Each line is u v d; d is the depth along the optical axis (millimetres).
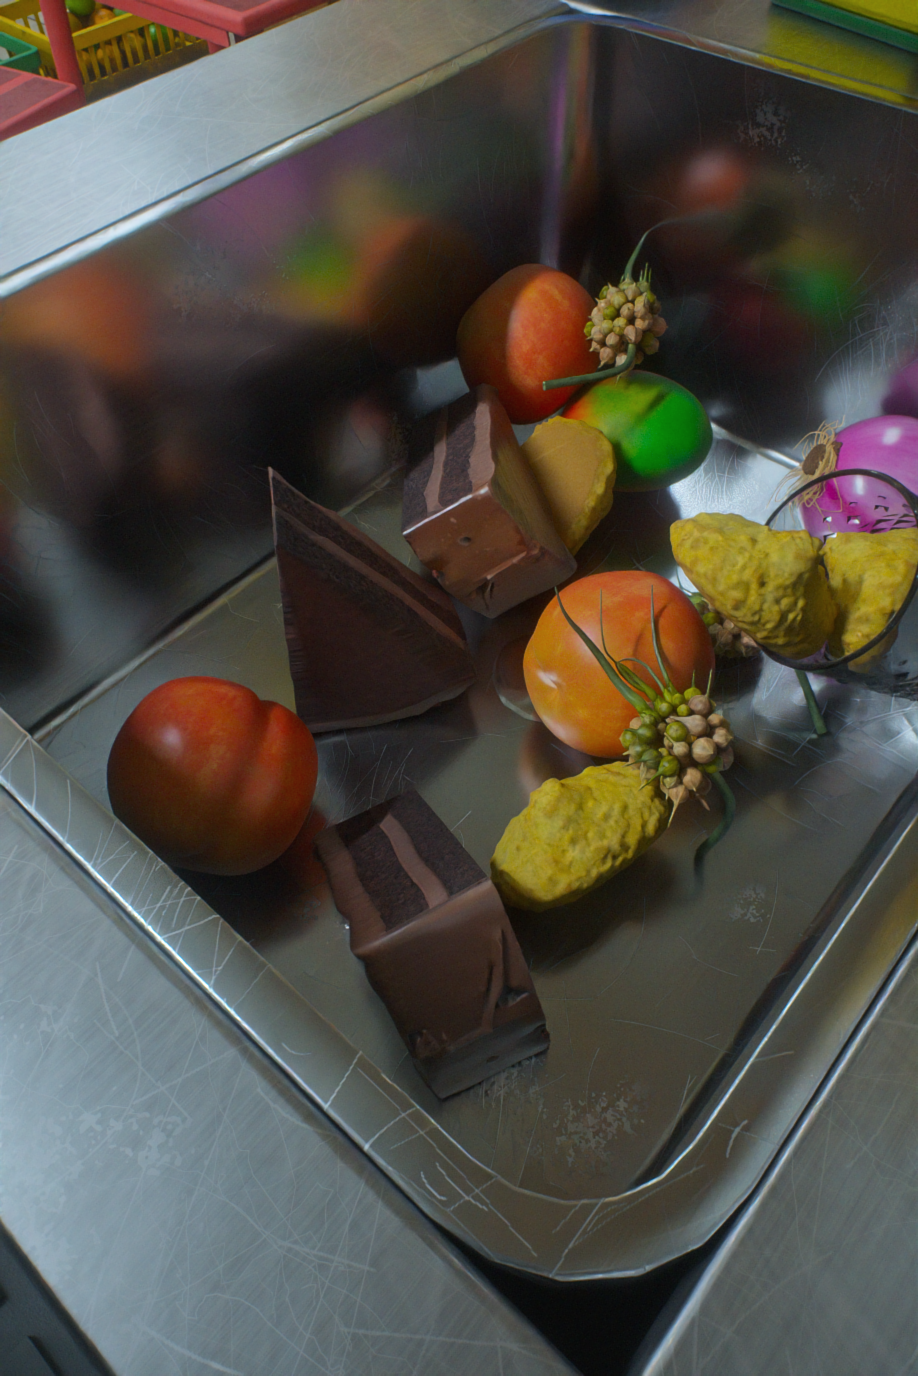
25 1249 163
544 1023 343
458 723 462
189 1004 188
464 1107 358
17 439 373
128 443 415
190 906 199
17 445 375
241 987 189
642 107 494
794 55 450
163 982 190
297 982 388
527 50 473
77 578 433
